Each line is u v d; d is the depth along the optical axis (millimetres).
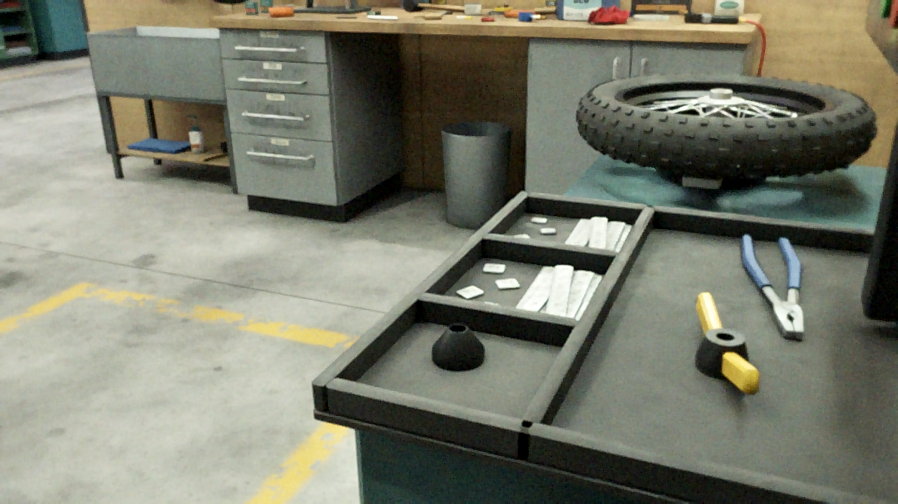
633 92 1941
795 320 732
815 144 1522
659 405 619
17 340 2508
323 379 613
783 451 561
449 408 572
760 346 706
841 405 615
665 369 671
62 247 3286
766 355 691
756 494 491
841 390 635
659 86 1996
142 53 3862
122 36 3875
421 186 3990
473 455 572
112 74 3988
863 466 544
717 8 3018
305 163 3404
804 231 928
